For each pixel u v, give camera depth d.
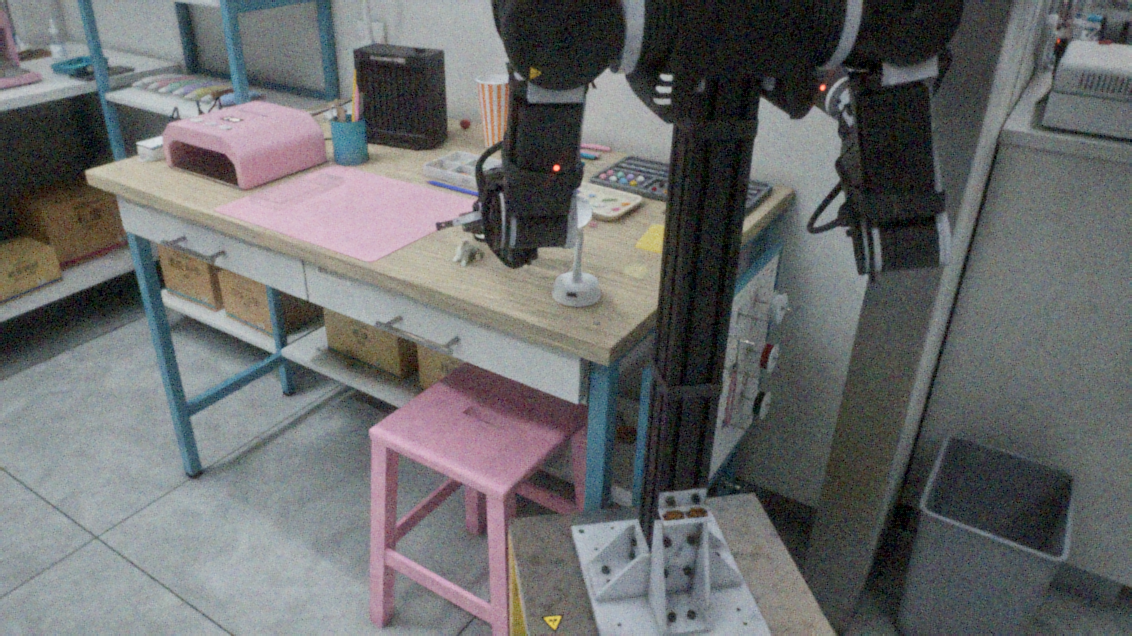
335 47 2.045
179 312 2.645
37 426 2.104
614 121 1.688
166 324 1.755
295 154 1.548
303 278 1.342
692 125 0.744
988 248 1.486
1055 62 1.675
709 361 0.882
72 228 2.462
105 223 2.542
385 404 2.210
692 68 0.694
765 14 0.683
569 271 1.201
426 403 1.440
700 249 0.806
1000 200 1.444
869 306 1.277
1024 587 1.372
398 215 1.380
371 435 1.373
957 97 1.096
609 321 1.072
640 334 1.082
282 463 1.988
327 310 1.982
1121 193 1.338
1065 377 1.497
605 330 1.051
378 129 1.723
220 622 1.569
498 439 1.353
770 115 1.503
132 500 1.865
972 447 1.592
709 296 0.833
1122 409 1.464
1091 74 1.319
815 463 1.739
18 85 2.157
